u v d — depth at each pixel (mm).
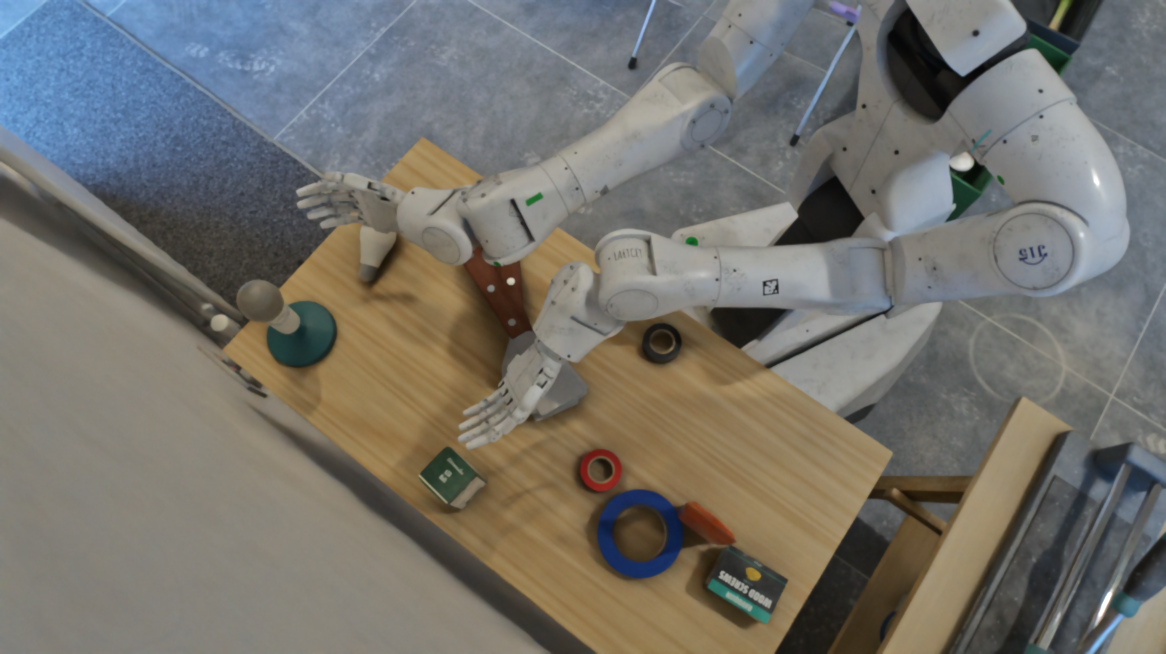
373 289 1173
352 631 533
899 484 1559
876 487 1641
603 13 2303
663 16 2300
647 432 1097
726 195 2086
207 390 1052
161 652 319
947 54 645
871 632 1426
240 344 1142
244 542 543
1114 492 943
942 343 1939
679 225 2054
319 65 2236
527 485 1070
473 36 2272
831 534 1048
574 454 1086
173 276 1557
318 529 754
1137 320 1962
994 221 724
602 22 2291
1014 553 975
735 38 890
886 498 1568
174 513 492
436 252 954
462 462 972
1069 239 653
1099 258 666
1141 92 2211
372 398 1113
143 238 1712
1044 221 667
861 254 896
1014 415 1066
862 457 1085
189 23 2291
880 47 802
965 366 1918
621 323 938
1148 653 957
